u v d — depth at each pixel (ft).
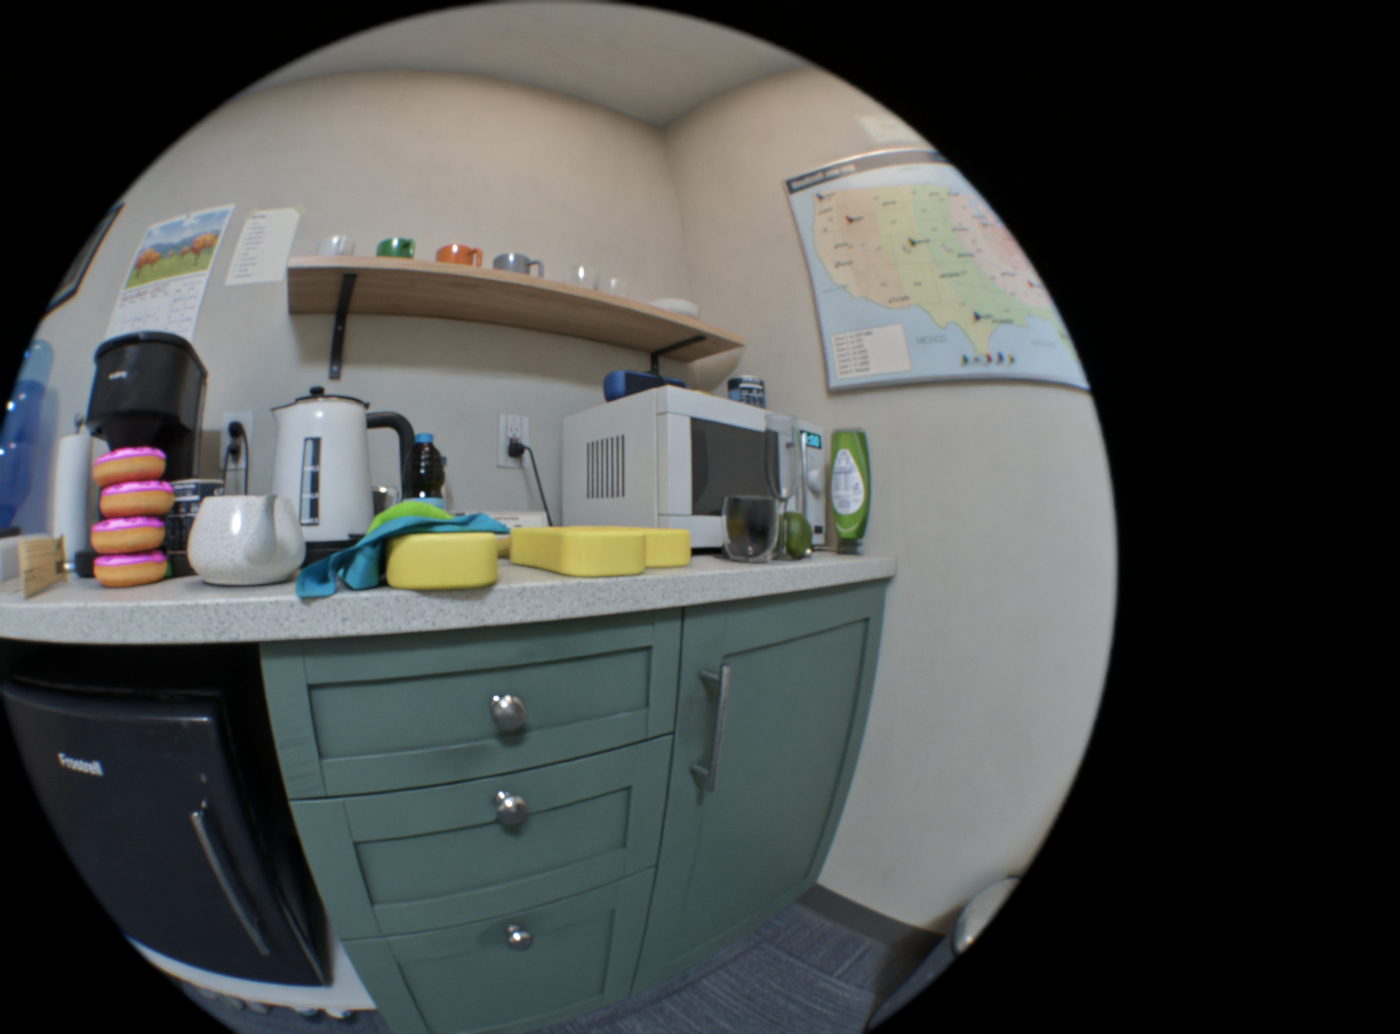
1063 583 1.375
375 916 1.374
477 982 1.612
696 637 1.880
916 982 0.937
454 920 1.514
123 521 1.119
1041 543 1.557
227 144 1.925
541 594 1.489
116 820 0.946
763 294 3.367
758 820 2.310
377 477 3.105
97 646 1.540
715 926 2.336
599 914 1.866
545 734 1.617
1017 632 1.734
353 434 1.948
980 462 1.960
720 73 2.455
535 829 1.664
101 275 1.681
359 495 1.978
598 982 1.952
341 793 1.316
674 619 1.819
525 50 2.418
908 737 2.450
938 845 1.981
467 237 3.166
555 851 1.715
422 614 1.333
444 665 1.443
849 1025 1.192
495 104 3.026
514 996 1.714
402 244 2.538
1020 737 1.575
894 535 2.630
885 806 2.517
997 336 1.565
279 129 2.161
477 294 2.780
